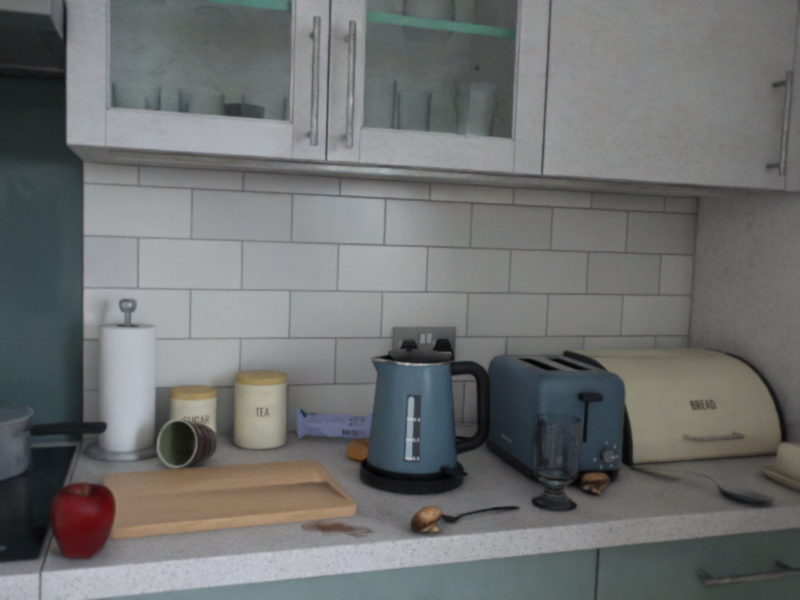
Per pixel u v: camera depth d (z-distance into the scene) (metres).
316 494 1.204
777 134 1.554
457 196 1.702
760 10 1.515
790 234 1.621
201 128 1.220
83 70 1.161
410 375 1.278
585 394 1.315
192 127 1.216
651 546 1.248
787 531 1.331
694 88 1.485
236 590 1.049
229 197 1.555
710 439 1.488
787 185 1.575
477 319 1.743
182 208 1.530
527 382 1.369
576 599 1.214
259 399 1.484
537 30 1.377
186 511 1.112
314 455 1.471
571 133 1.415
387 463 1.285
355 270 1.647
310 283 1.621
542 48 1.383
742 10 1.502
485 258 1.736
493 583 1.167
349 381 1.666
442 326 1.719
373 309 1.667
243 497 1.179
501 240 1.743
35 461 1.355
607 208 1.818
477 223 1.722
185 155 1.261
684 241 1.890
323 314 1.635
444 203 1.694
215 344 1.573
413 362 1.278
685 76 1.477
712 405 1.559
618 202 1.825
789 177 1.575
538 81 1.386
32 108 1.436
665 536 1.208
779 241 1.649
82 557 0.971
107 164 1.481
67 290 1.483
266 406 1.488
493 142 1.371
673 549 1.262
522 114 1.383
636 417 1.494
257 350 1.600
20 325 1.463
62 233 1.471
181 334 1.551
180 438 1.408
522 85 1.378
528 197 1.754
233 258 1.568
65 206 1.468
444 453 1.293
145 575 0.973
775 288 1.659
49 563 0.962
